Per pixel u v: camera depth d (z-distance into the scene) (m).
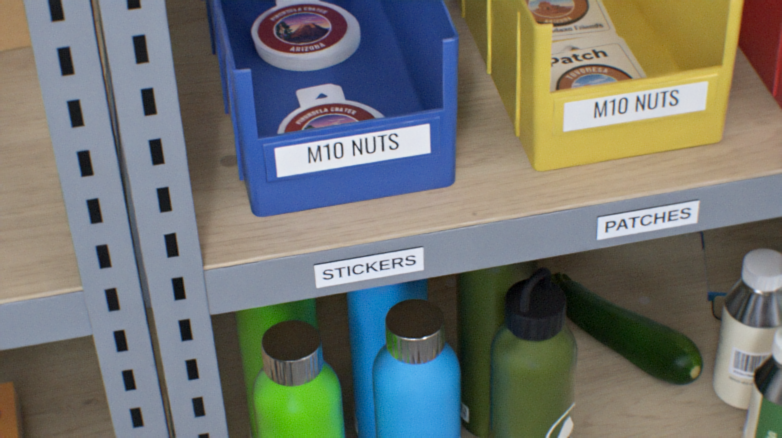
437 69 1.094
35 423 1.538
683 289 1.652
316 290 1.079
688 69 1.170
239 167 1.094
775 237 1.709
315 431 1.259
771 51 1.151
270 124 1.158
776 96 1.158
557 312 1.253
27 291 1.035
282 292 1.073
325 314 1.644
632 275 1.671
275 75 1.205
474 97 1.181
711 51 1.118
